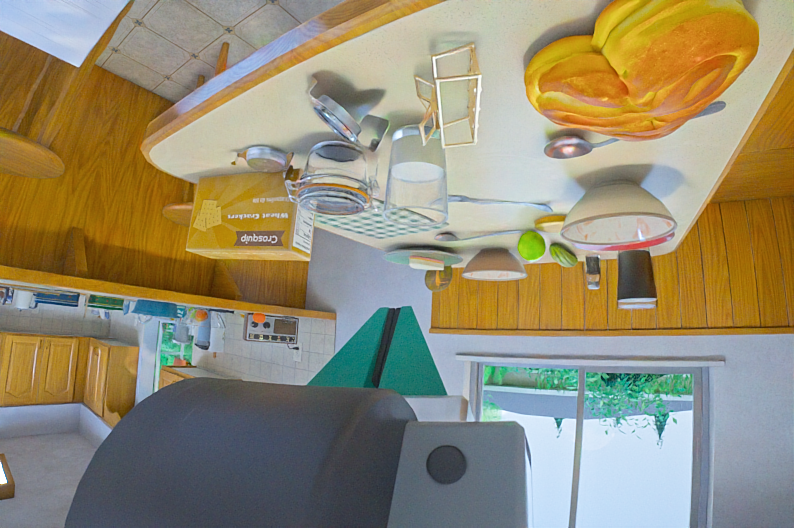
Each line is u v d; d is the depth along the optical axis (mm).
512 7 202
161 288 1454
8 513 1715
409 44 244
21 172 771
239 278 1815
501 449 53
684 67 170
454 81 283
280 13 1046
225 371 2491
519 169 437
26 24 388
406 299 1852
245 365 2382
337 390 54
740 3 161
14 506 1796
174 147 408
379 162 445
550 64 222
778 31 180
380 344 112
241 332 2469
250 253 473
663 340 1223
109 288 1071
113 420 2838
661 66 174
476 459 53
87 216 1207
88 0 364
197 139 389
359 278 2030
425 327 1765
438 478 50
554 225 607
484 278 944
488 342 1591
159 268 1454
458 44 240
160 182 1474
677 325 1194
